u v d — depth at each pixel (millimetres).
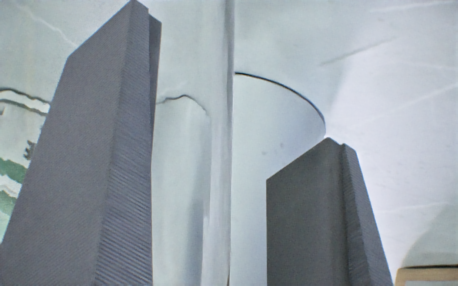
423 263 708
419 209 645
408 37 500
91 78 98
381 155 600
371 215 109
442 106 544
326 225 106
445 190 617
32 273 84
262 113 550
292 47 529
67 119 97
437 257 696
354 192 109
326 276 103
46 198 90
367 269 102
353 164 113
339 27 506
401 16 488
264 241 529
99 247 77
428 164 596
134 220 82
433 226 660
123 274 77
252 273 521
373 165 611
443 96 536
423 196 630
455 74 517
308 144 562
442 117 552
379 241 107
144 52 97
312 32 514
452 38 494
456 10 475
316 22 507
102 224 79
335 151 113
